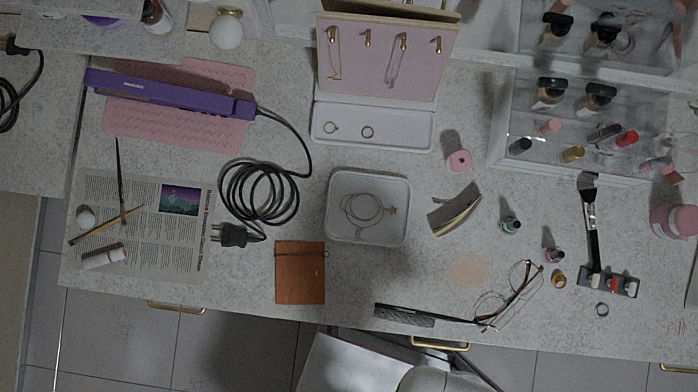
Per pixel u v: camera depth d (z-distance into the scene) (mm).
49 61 1284
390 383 1363
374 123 1249
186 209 1248
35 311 1986
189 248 1243
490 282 1240
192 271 1240
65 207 2009
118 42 966
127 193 1250
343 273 1241
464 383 820
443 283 1240
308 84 1266
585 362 1978
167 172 1254
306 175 1250
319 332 1370
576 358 1979
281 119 1261
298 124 1260
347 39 1033
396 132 1248
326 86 1215
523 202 1251
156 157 1255
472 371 1609
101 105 1262
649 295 1238
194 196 1250
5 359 1854
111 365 1976
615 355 1230
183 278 1239
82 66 1283
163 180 1252
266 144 1257
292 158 1256
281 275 1234
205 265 1241
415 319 1235
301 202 1250
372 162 1255
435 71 1112
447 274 1241
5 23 1289
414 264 1242
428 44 1023
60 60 1284
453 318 1232
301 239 1245
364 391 1362
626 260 1243
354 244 1245
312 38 1124
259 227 1247
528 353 1980
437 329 1234
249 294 1238
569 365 1978
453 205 1236
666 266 1242
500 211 1249
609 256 1244
